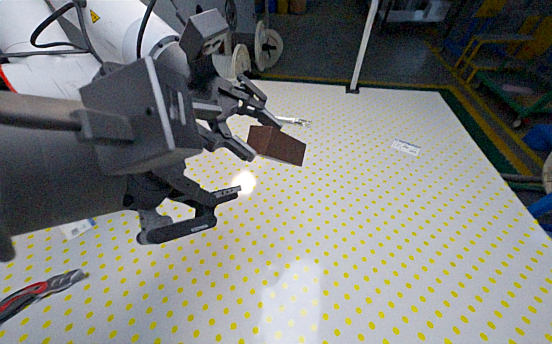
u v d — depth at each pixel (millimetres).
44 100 118
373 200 571
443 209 552
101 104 98
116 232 510
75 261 466
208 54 266
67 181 112
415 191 592
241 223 526
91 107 100
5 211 101
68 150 111
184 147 97
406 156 688
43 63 316
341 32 4277
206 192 201
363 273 446
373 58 3325
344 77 2864
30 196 104
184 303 410
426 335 378
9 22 306
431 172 640
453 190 594
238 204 563
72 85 327
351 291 423
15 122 63
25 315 404
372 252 476
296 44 3791
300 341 371
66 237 502
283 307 405
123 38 266
